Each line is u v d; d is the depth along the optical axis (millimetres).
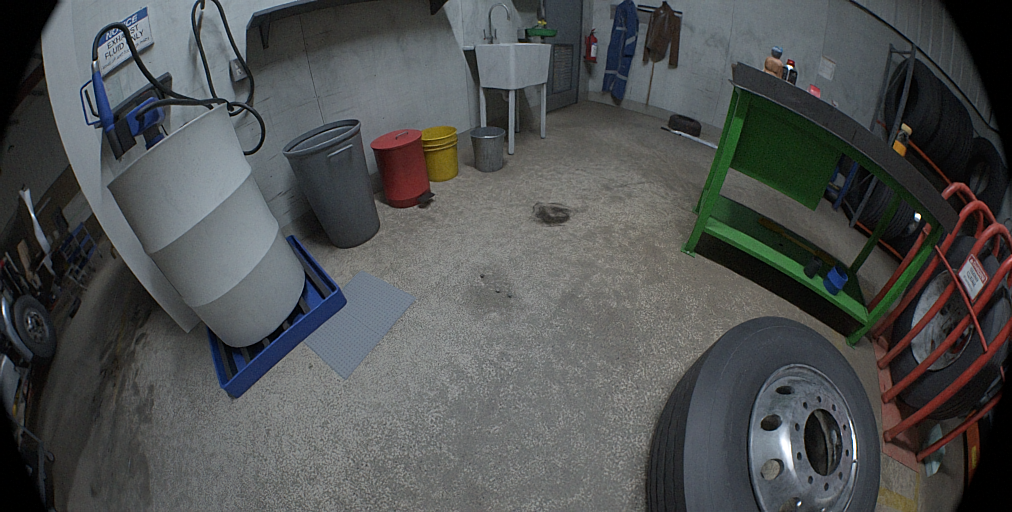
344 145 1122
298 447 731
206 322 783
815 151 682
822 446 482
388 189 1652
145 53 334
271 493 586
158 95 484
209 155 570
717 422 541
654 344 1012
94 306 1053
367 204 1412
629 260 1347
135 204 385
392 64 1496
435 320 1136
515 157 2214
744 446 486
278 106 1085
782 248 1110
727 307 1103
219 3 481
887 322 661
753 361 642
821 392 480
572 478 700
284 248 1038
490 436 810
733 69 950
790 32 1438
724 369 646
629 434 780
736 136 894
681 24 2328
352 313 1159
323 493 631
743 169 985
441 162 1849
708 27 2136
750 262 1307
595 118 3090
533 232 1516
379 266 1369
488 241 1474
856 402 422
